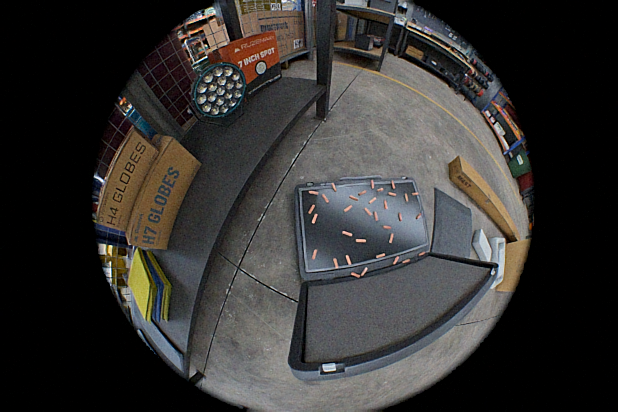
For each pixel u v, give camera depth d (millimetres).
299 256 390
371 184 450
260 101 409
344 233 399
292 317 358
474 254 378
